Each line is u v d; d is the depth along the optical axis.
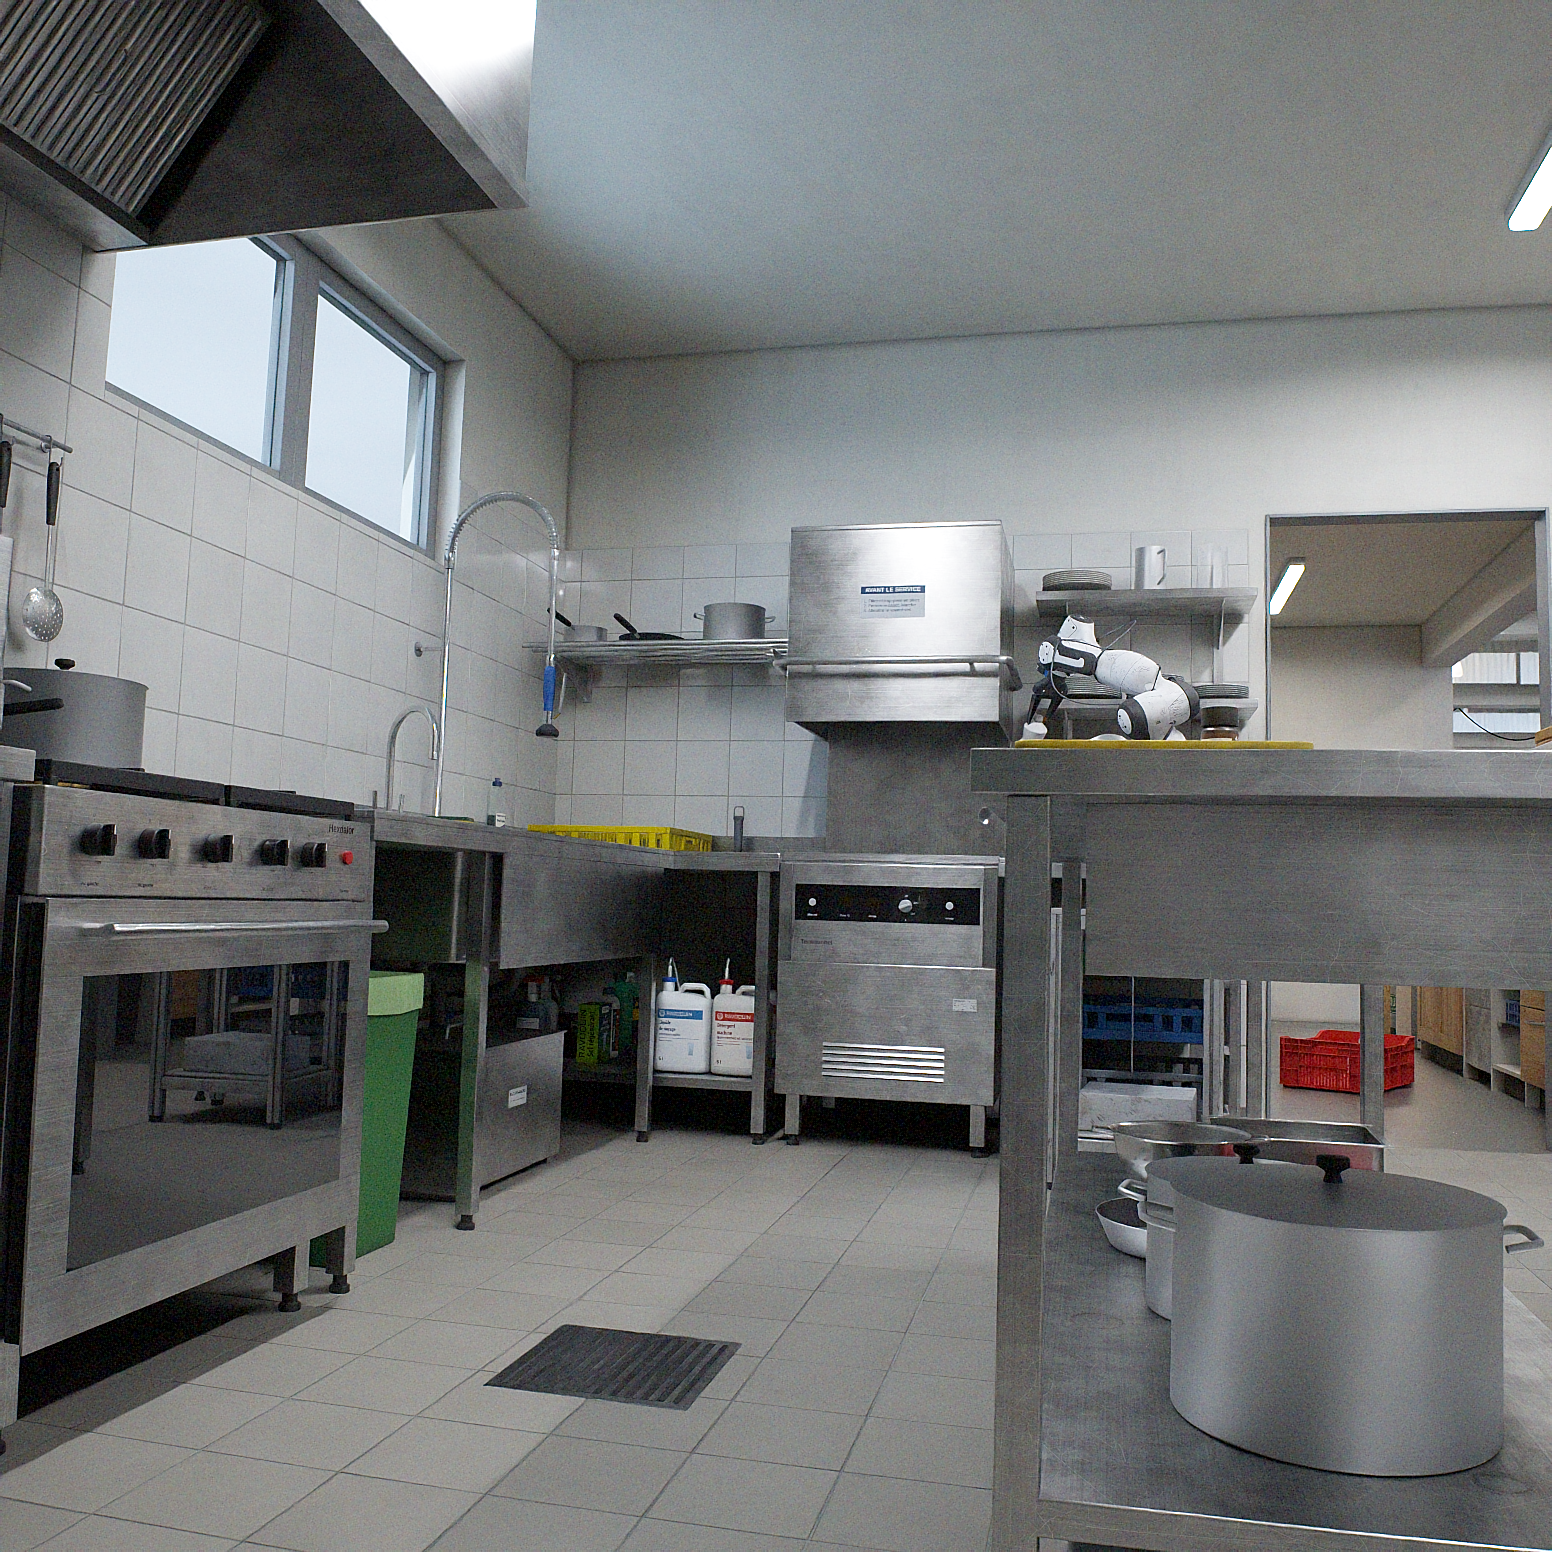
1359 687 9.628
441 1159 3.235
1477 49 3.177
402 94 2.179
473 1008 3.015
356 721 3.771
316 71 2.670
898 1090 4.051
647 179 3.922
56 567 2.669
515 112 2.492
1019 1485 1.165
